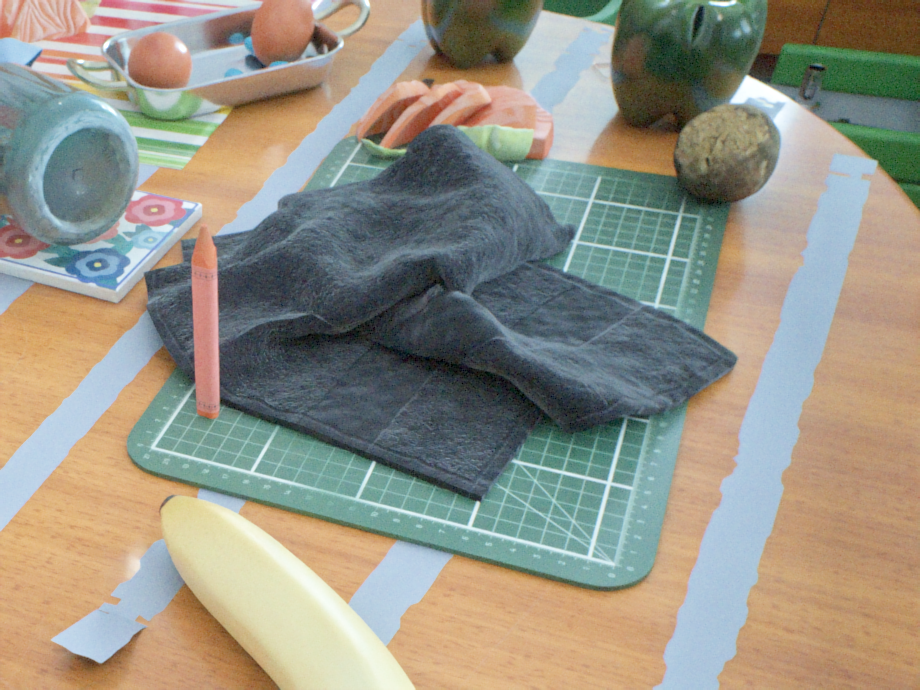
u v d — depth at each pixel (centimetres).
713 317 60.4
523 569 48.2
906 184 186.3
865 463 51.9
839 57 205.0
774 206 67.8
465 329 53.9
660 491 50.9
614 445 53.2
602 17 149.5
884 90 205.4
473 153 61.1
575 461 52.6
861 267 62.9
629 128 75.7
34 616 48.2
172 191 73.2
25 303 65.0
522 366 52.5
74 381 59.6
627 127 75.8
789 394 55.6
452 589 47.9
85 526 51.8
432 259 55.5
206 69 85.8
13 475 54.6
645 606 46.7
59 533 51.6
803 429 53.7
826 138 73.3
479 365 54.1
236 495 52.5
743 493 50.9
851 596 46.4
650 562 47.9
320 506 51.4
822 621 45.6
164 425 56.1
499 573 48.4
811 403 55.0
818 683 43.5
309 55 85.4
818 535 48.9
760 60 244.1
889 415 54.1
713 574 47.7
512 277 62.6
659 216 67.2
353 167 73.4
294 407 55.7
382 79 83.1
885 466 51.7
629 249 64.8
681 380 55.5
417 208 60.5
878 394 55.2
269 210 70.8
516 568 48.3
